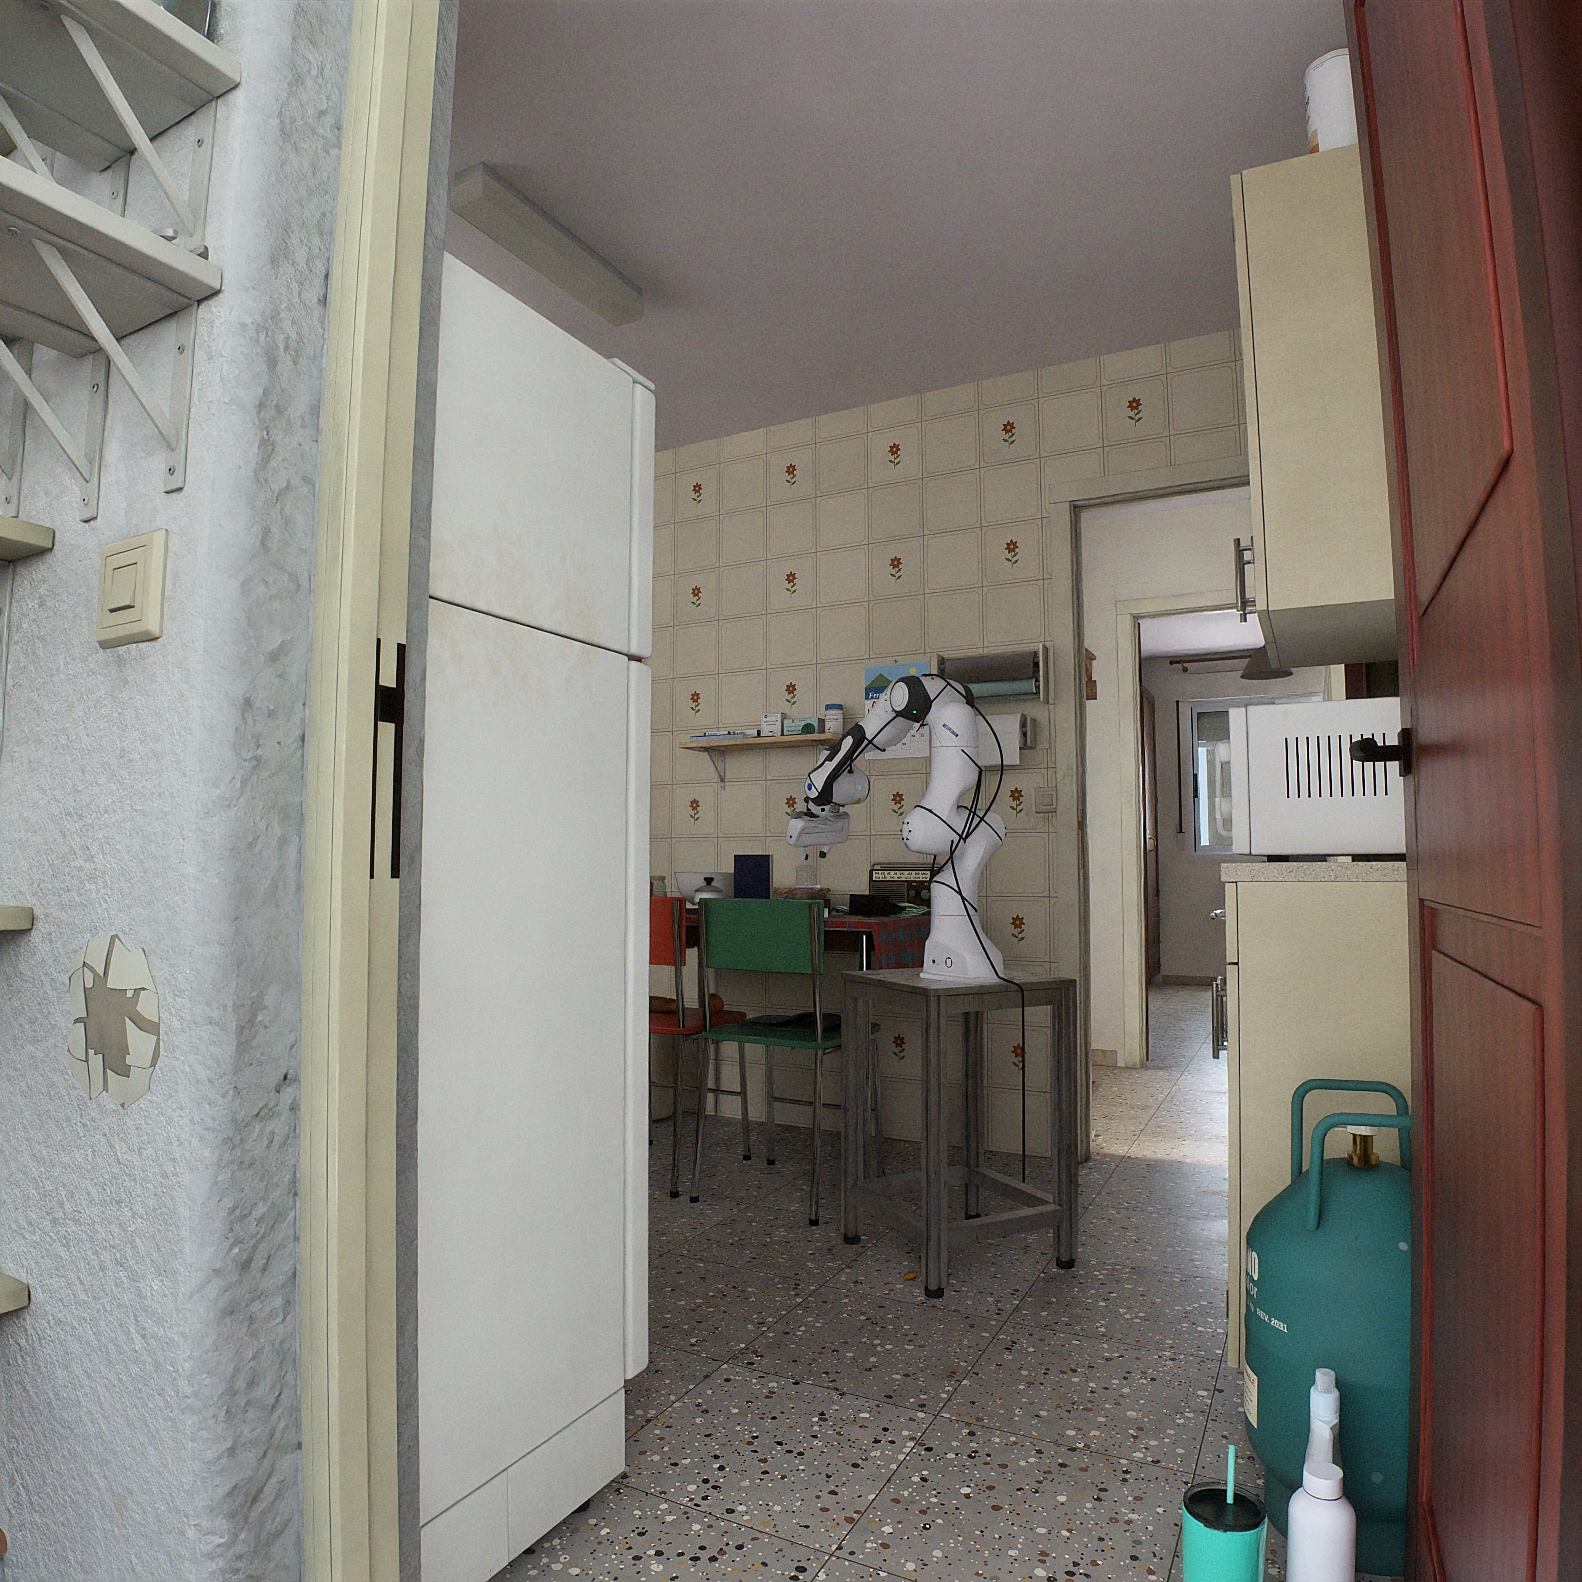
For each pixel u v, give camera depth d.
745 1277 2.227
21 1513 0.778
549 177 2.361
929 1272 2.109
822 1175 2.983
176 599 0.728
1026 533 3.301
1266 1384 1.312
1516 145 0.505
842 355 3.237
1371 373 1.567
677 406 3.607
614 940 1.445
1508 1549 0.620
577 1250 1.349
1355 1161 1.348
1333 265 1.600
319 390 0.790
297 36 0.771
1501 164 0.540
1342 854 1.618
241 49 0.746
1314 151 1.697
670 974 3.839
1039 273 2.761
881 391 3.488
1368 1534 1.218
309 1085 0.747
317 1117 0.741
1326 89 1.670
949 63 2.004
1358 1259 1.239
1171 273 2.744
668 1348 1.885
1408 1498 1.102
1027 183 2.380
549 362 1.355
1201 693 7.760
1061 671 3.211
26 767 0.819
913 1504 1.401
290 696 0.764
